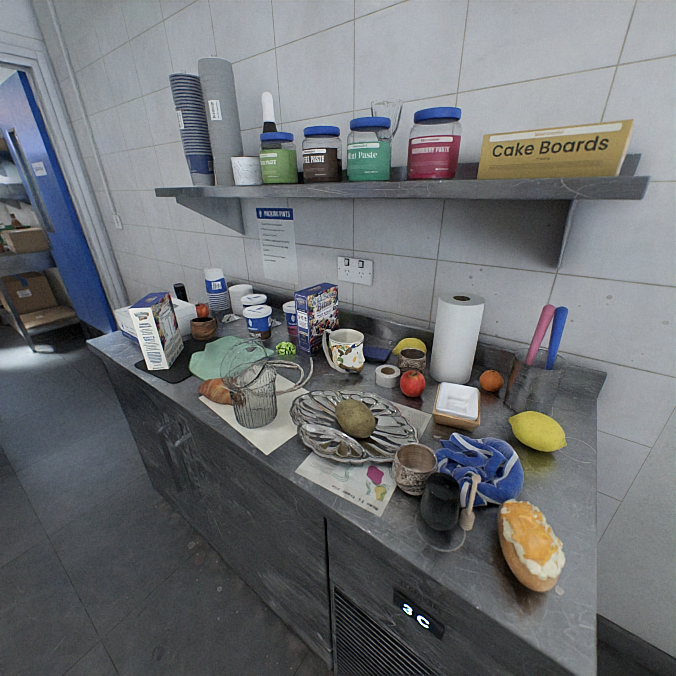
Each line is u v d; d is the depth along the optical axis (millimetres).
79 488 1641
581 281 749
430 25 743
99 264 2364
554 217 736
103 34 1492
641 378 748
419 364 851
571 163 483
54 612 1161
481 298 799
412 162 654
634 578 930
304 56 951
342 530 586
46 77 1886
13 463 1801
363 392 800
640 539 881
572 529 497
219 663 1027
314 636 892
